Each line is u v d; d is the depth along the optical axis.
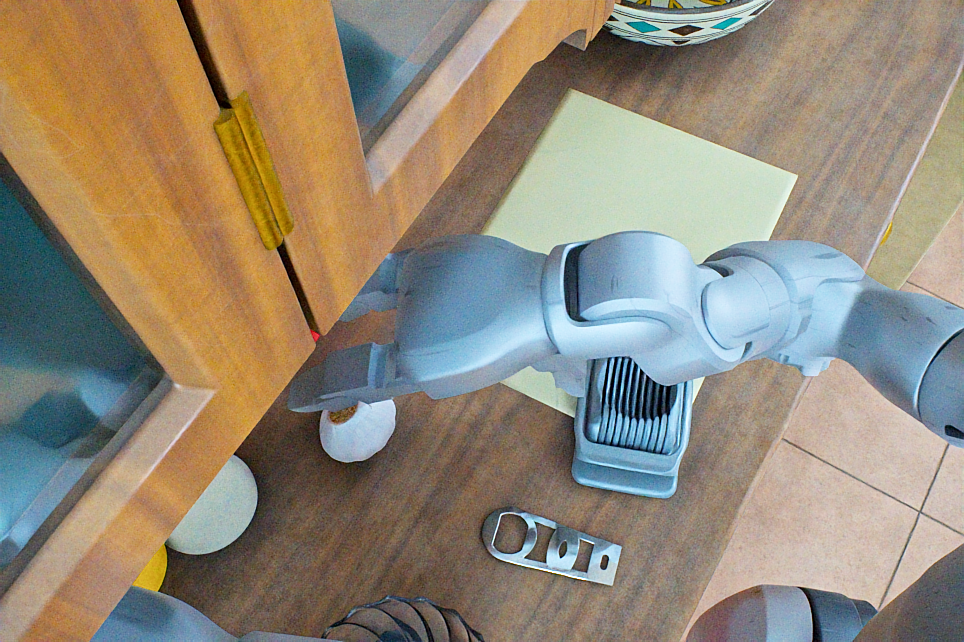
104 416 0.252
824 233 0.759
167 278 0.215
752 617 0.818
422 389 0.505
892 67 0.836
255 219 0.234
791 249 0.563
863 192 0.776
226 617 0.632
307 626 0.629
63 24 0.154
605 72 0.839
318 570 0.645
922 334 0.507
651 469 0.654
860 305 0.559
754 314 0.495
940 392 0.489
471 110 0.325
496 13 0.317
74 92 0.164
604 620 0.626
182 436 0.256
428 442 0.685
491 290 0.478
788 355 0.583
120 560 0.258
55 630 0.245
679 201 0.776
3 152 0.166
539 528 0.655
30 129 0.161
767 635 0.791
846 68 0.836
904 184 0.779
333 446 0.652
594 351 0.465
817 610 0.792
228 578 0.644
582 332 0.457
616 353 0.466
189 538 0.618
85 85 0.165
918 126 0.806
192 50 0.186
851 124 0.808
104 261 0.199
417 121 0.299
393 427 0.658
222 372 0.258
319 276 0.282
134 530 0.257
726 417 0.689
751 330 0.493
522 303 0.469
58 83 0.159
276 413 0.698
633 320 0.447
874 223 0.762
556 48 0.853
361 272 0.308
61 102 0.162
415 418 0.694
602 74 0.838
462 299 0.482
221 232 0.225
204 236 0.220
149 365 0.240
